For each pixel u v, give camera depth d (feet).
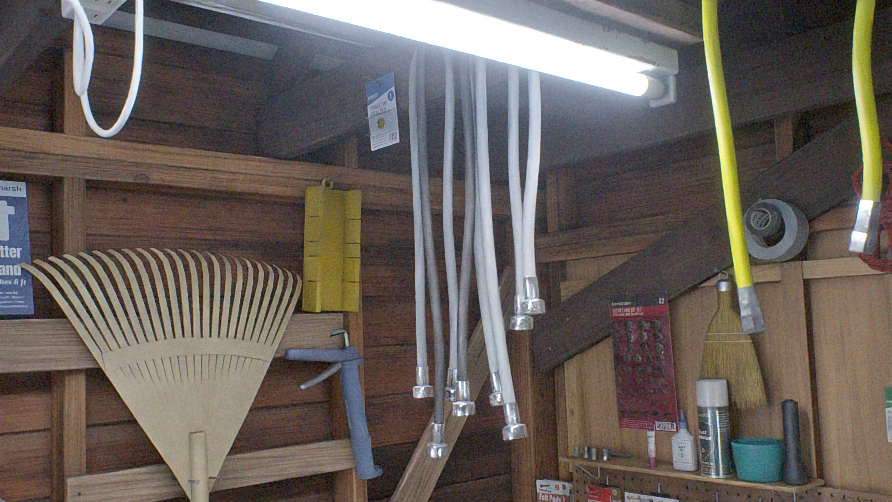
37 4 3.141
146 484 4.974
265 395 5.924
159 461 5.390
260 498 5.829
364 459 5.722
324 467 5.786
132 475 4.925
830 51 4.811
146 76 5.555
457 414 3.858
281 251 6.113
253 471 5.434
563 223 7.328
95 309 4.690
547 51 2.930
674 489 6.156
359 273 6.198
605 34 3.097
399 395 6.710
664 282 6.285
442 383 4.024
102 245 5.274
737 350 5.734
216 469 5.033
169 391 4.902
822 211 5.374
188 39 5.814
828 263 5.414
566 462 7.115
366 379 6.505
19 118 5.017
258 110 6.034
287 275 6.129
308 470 5.701
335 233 6.078
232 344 5.234
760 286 5.879
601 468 6.690
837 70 4.777
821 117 5.765
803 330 5.514
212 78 5.868
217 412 5.094
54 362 4.640
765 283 5.850
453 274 4.169
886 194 4.864
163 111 5.611
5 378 4.843
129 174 5.127
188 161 5.388
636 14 3.011
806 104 4.915
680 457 5.876
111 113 5.384
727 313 5.792
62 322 4.686
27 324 4.566
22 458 4.866
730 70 5.306
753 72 5.182
